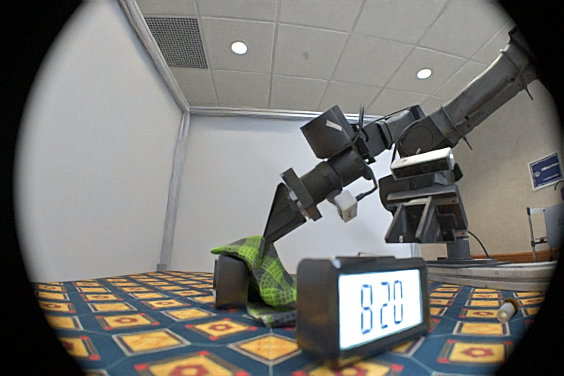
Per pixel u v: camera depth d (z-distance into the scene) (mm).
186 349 183
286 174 373
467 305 325
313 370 156
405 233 326
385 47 2016
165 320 259
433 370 144
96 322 218
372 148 433
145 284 514
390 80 2432
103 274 553
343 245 983
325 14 1732
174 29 1828
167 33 1866
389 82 2463
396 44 1974
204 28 1849
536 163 1946
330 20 1782
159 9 1645
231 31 1889
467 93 353
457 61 2092
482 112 350
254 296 390
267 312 302
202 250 937
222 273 328
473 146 2764
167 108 906
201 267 920
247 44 2022
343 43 2000
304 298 184
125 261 654
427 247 2960
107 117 558
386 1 1592
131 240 688
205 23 1802
